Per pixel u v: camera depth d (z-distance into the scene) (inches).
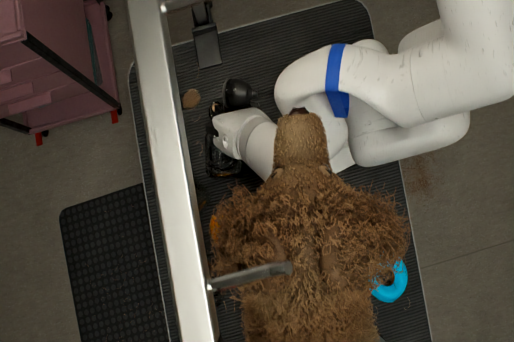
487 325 70.70
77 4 58.38
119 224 71.85
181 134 11.37
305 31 40.01
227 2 74.12
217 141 31.26
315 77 22.78
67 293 71.65
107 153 72.88
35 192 72.64
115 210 71.99
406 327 38.44
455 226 71.66
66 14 53.65
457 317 70.83
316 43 39.93
